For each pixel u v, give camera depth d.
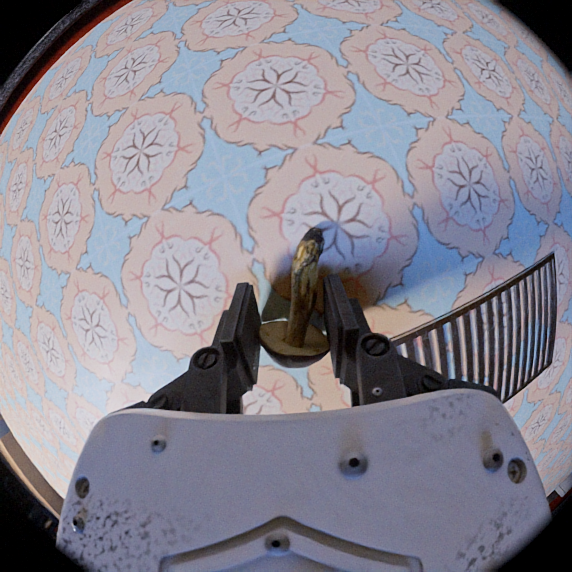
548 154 0.096
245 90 0.106
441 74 0.096
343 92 0.104
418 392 0.057
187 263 0.123
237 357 0.077
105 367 0.138
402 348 0.126
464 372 0.127
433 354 0.126
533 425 0.136
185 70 0.103
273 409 0.135
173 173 0.116
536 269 0.110
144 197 0.118
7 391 0.174
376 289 0.121
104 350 0.136
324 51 0.099
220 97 0.107
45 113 0.105
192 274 0.124
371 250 0.118
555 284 0.110
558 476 0.171
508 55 0.079
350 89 0.104
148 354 0.134
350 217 0.116
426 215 0.114
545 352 0.120
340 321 0.078
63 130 0.110
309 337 0.113
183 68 0.103
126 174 0.116
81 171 0.116
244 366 0.083
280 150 0.112
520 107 0.091
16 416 0.184
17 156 0.113
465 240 0.114
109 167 0.115
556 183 0.099
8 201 0.121
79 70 0.098
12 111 0.122
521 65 0.079
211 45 0.099
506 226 0.111
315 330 0.118
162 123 0.110
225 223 0.119
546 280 0.111
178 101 0.108
